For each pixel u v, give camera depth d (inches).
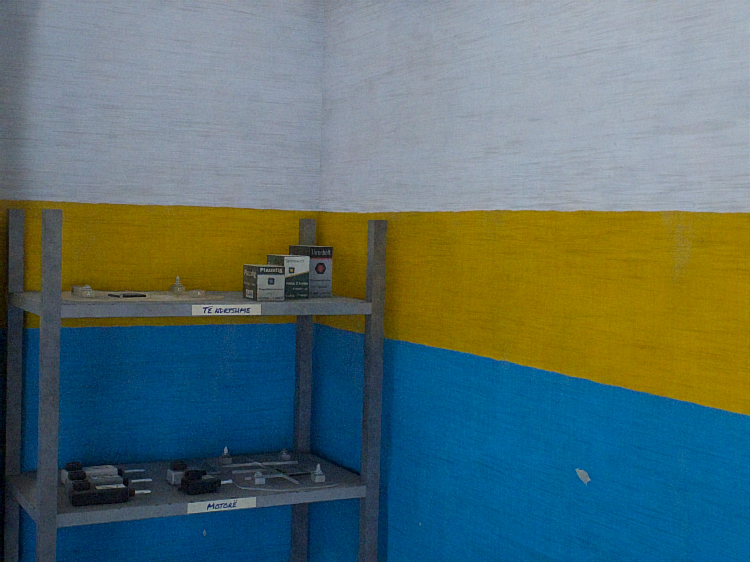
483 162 81.04
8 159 92.43
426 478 87.96
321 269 95.57
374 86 95.95
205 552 102.29
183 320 100.13
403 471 91.19
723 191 60.48
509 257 78.10
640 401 66.20
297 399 104.09
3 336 92.99
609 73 68.81
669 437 64.05
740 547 59.35
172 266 99.39
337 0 102.39
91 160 95.58
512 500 77.66
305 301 89.97
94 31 95.14
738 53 59.62
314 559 106.21
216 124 100.60
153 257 98.55
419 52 89.23
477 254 81.67
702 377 61.79
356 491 91.43
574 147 71.78
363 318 97.56
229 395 102.55
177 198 99.28
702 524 61.76
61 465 95.78
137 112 97.21
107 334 97.01
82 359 96.13
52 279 79.10
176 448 100.47
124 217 97.16
